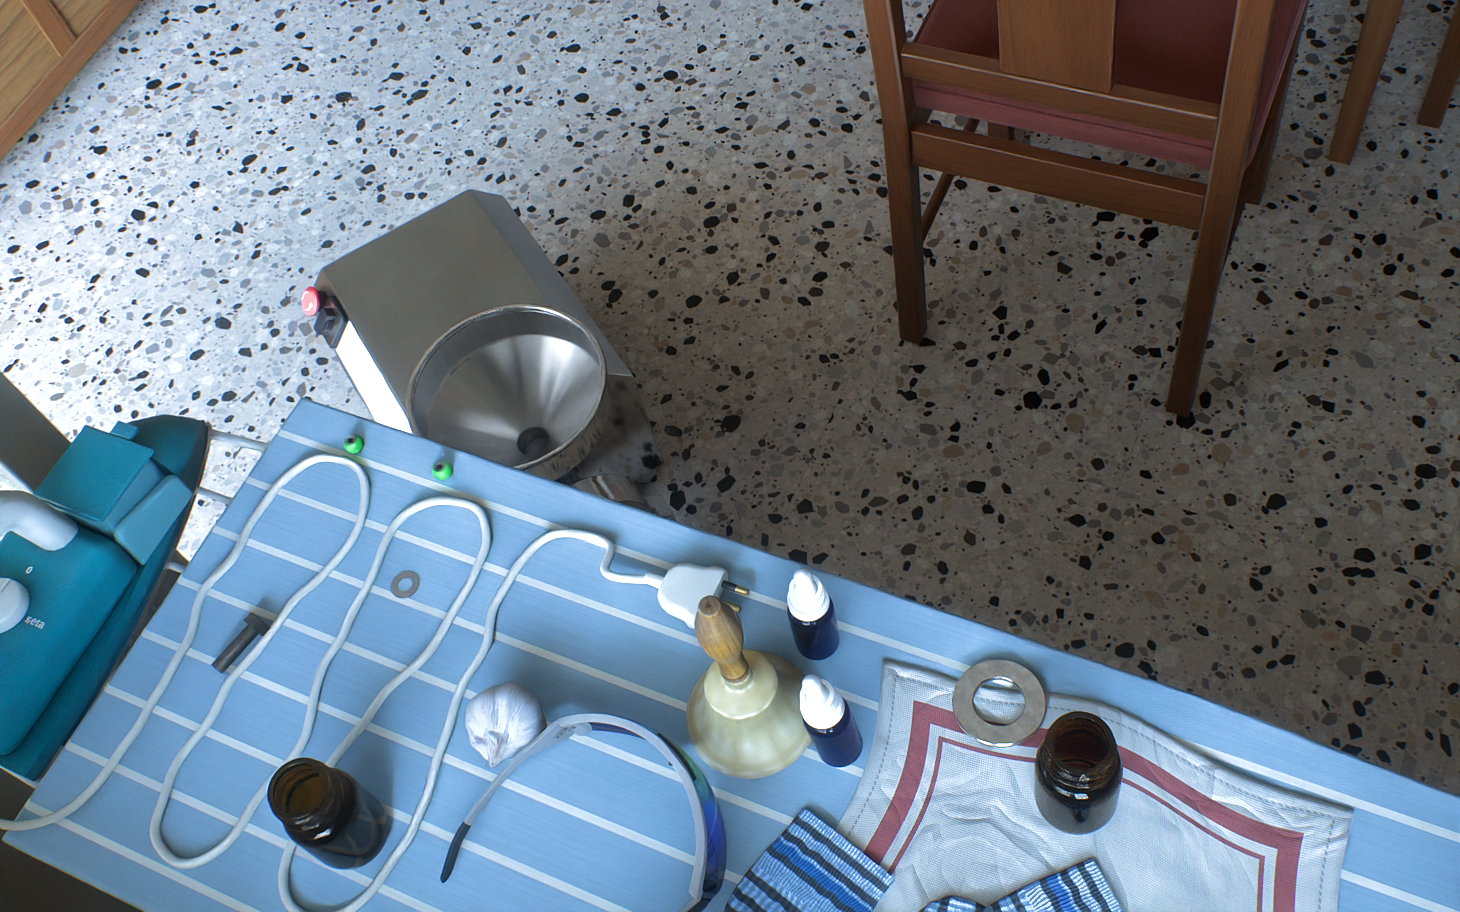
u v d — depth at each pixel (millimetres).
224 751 954
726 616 792
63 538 993
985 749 885
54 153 2564
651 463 1984
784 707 886
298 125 2518
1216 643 1798
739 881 863
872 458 2006
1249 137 1534
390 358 1838
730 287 2200
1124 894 829
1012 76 1579
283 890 892
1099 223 2170
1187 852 837
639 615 966
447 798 916
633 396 1854
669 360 2142
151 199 2469
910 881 849
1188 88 1658
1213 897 822
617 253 2266
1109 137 1655
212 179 2475
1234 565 1850
